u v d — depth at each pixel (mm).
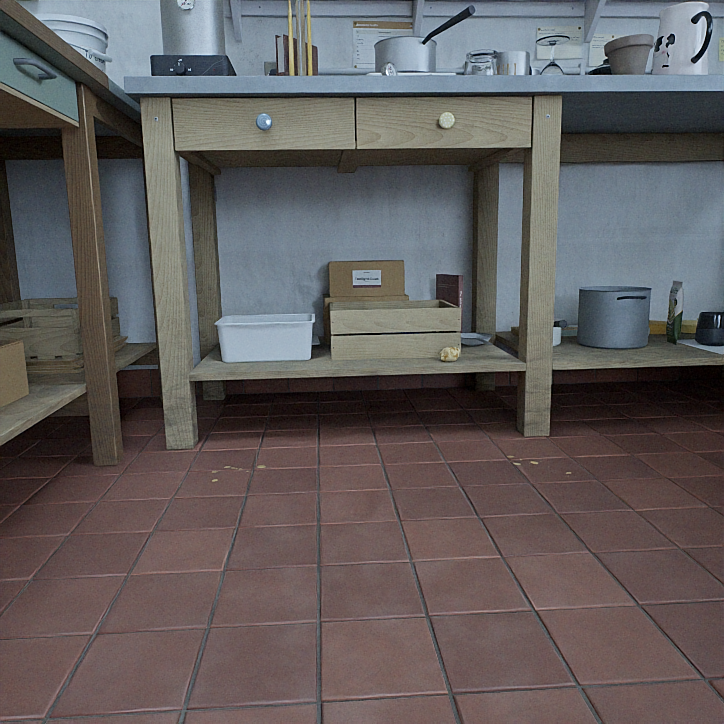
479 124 1553
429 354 1777
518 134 1563
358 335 1758
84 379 1566
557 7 2080
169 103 1499
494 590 957
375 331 1756
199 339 2142
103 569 1041
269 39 2063
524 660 795
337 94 1507
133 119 1794
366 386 2283
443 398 2146
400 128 1543
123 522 1219
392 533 1151
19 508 1294
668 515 1206
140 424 1896
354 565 1039
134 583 995
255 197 2150
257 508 1273
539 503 1272
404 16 2066
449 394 2203
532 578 988
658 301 2302
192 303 2201
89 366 1492
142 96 1491
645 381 2346
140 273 2172
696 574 992
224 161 1875
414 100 1533
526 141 1567
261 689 753
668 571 1003
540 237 1611
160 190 1532
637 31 2131
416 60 1776
